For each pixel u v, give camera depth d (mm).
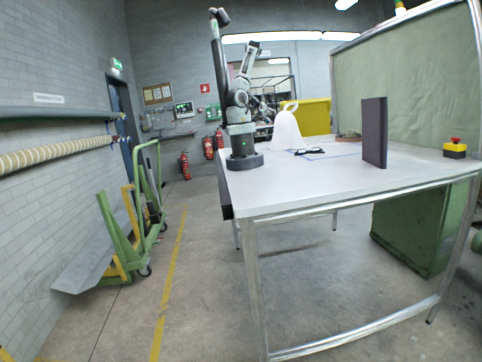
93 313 1292
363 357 807
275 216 546
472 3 385
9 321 818
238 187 676
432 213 1052
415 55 783
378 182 541
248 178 757
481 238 866
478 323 694
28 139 1261
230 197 643
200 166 4658
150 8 3559
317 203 526
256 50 870
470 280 970
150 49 3826
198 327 1155
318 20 3940
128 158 3853
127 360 953
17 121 1063
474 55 494
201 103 4268
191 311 1280
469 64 531
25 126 1231
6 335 758
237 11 3763
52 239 1390
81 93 2038
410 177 537
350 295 1193
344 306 1127
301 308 1183
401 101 960
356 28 4040
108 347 1030
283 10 3826
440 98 718
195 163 4627
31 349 889
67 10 1662
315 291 1288
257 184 677
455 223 1002
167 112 4233
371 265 1395
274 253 1754
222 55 878
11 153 993
